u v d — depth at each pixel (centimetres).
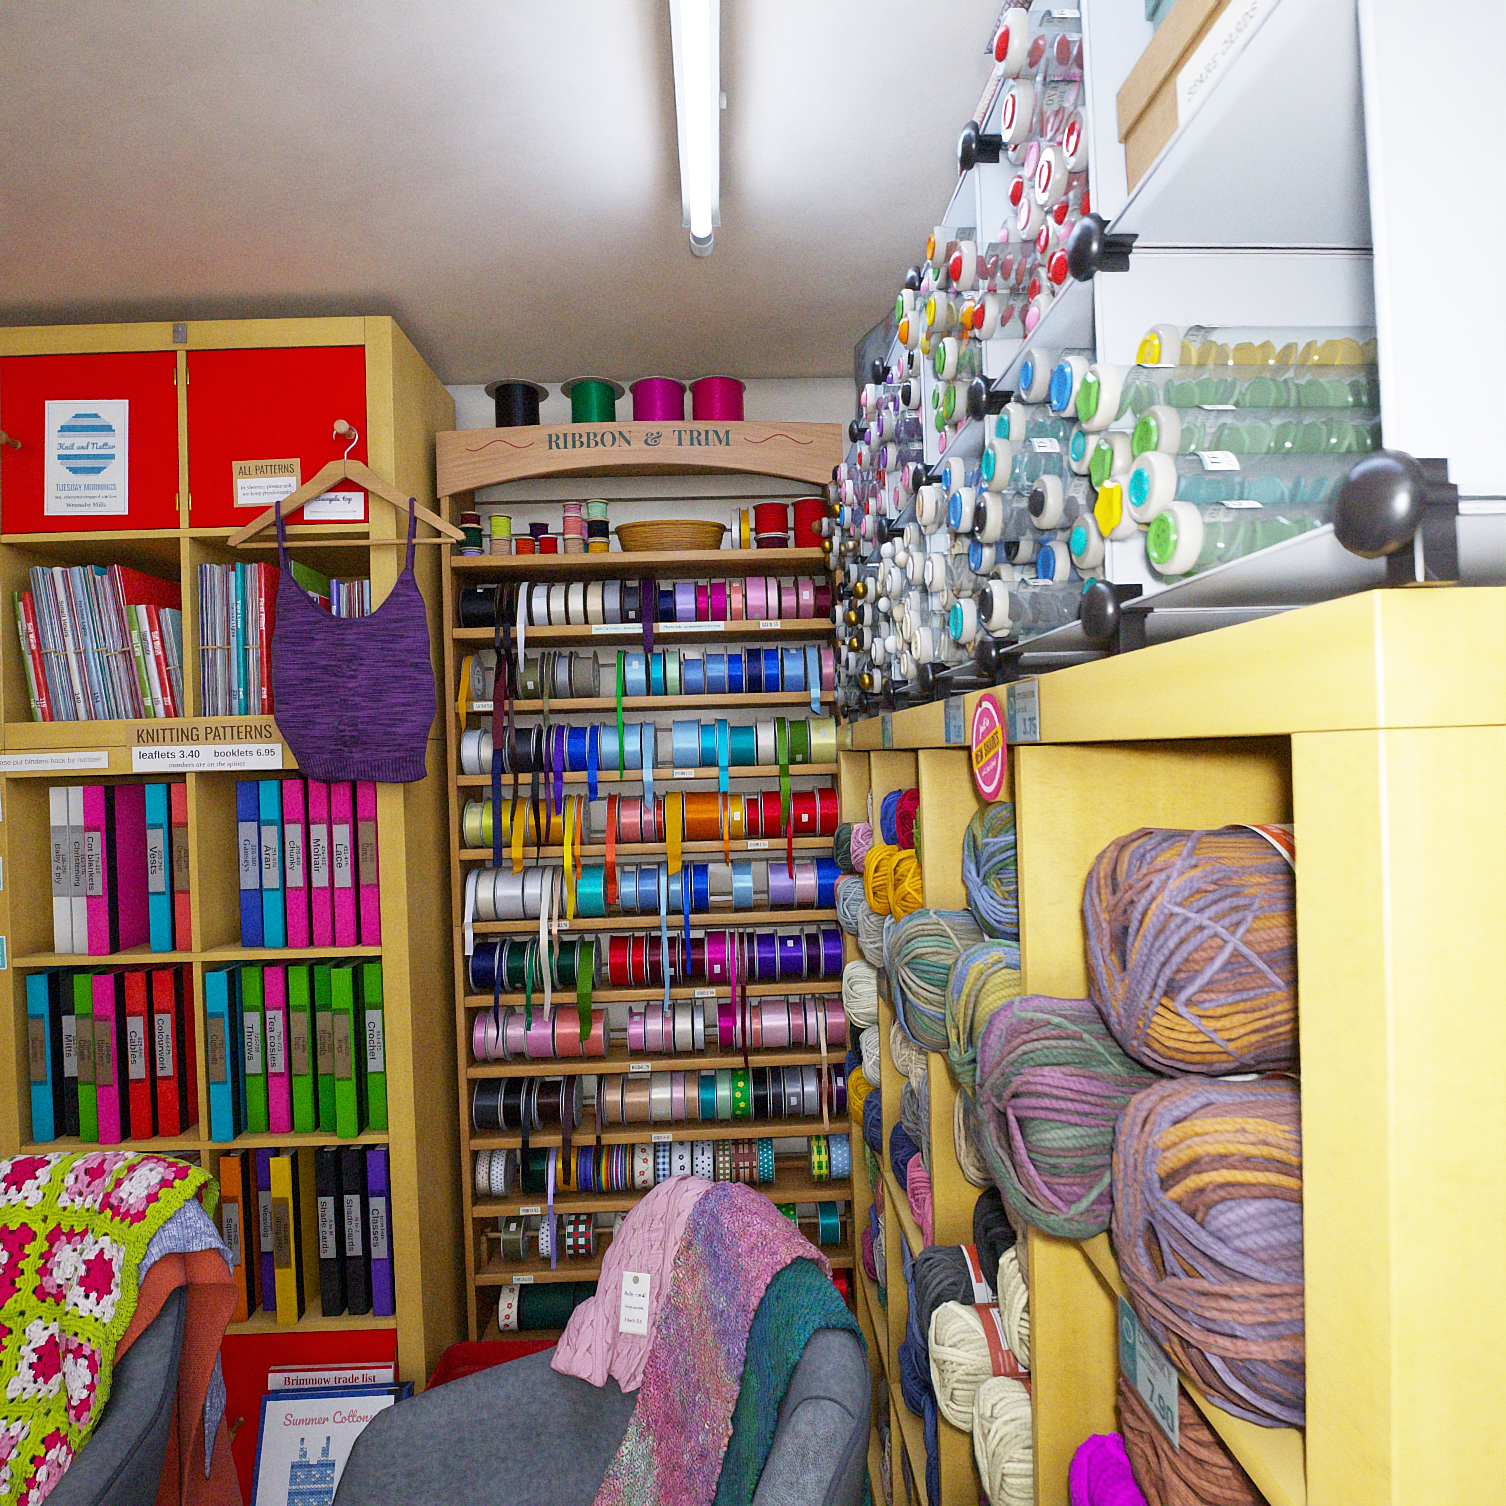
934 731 96.0
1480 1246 30.5
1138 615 52.4
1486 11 30.5
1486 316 30.4
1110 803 69.3
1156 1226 43.2
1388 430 30.3
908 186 133.4
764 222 141.6
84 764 156.8
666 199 134.9
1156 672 46.4
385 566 159.0
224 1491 132.1
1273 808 69.8
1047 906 69.1
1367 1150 31.6
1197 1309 39.4
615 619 182.3
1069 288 57.9
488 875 182.6
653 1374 109.8
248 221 136.0
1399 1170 30.4
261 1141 158.0
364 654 155.3
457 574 183.0
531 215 137.6
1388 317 30.2
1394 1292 30.4
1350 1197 32.5
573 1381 116.2
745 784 199.2
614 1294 115.5
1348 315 53.7
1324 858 33.6
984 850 84.9
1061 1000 61.1
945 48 106.7
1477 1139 30.5
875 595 123.0
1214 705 40.9
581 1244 181.4
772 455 178.5
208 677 160.4
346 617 161.4
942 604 92.8
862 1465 79.4
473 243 144.6
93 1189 126.9
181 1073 161.7
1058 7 61.4
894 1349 139.0
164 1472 135.8
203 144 118.4
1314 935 34.3
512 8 98.8
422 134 118.6
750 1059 180.0
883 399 121.5
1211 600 49.9
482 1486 109.4
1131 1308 51.9
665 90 112.3
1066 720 58.9
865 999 151.4
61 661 159.6
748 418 201.5
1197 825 69.6
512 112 115.2
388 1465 106.8
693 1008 198.6
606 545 182.4
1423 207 30.4
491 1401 113.2
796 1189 183.6
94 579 159.7
